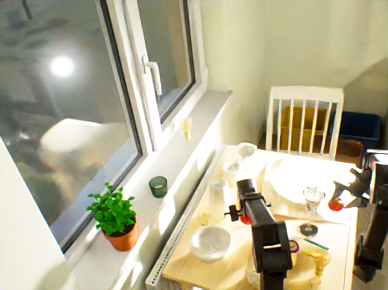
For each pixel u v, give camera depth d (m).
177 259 1.339
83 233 1.209
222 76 1.920
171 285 1.457
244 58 2.190
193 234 1.335
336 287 1.184
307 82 2.705
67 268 0.936
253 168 1.688
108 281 1.109
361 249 1.127
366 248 1.125
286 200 1.486
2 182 0.705
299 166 1.643
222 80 1.935
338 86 2.630
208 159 1.865
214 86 1.978
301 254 1.298
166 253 1.408
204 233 1.344
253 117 2.687
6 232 0.734
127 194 1.396
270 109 2.076
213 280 1.254
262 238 0.857
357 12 2.288
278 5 2.451
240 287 1.222
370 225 1.060
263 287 0.905
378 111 2.625
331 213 1.424
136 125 1.428
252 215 0.951
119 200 1.167
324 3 2.331
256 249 0.854
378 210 1.001
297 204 1.462
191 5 1.641
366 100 2.611
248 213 1.021
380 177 0.984
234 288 1.221
